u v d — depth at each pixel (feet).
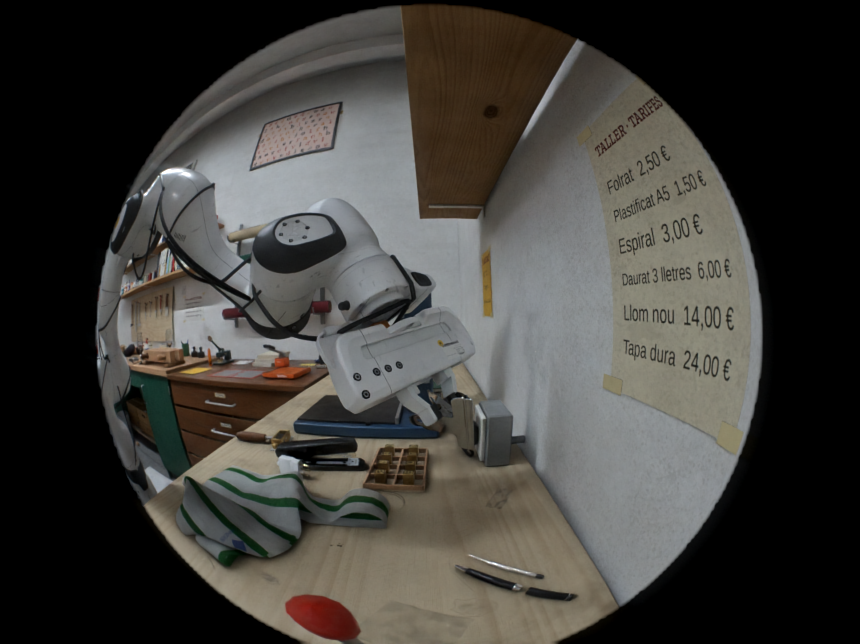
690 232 0.437
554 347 1.495
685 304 0.513
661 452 0.573
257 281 1.016
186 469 4.050
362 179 5.953
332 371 0.980
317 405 2.574
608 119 0.623
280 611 0.411
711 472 0.297
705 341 0.431
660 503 0.491
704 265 0.407
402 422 2.256
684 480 0.416
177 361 4.523
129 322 6.117
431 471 1.668
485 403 1.903
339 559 0.849
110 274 0.651
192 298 6.098
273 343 6.198
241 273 1.241
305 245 0.983
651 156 0.491
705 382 0.421
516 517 1.139
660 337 0.638
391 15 2.700
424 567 0.843
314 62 4.172
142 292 6.051
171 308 6.023
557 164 1.188
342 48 4.012
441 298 6.148
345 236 1.164
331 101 5.739
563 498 1.211
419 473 1.621
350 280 1.128
